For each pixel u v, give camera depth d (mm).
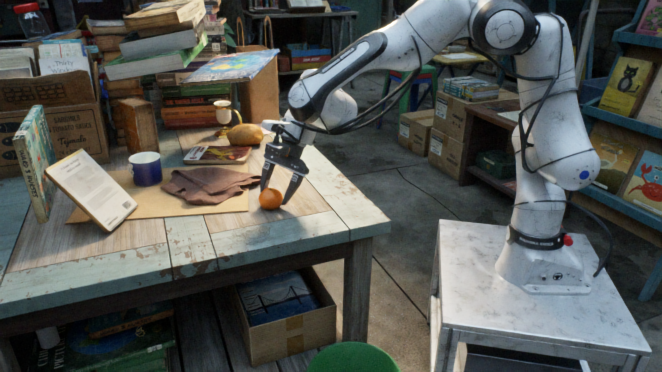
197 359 1274
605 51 4250
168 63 1206
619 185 1788
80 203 995
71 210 1126
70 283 870
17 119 1242
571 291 1095
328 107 987
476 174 2435
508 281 1139
